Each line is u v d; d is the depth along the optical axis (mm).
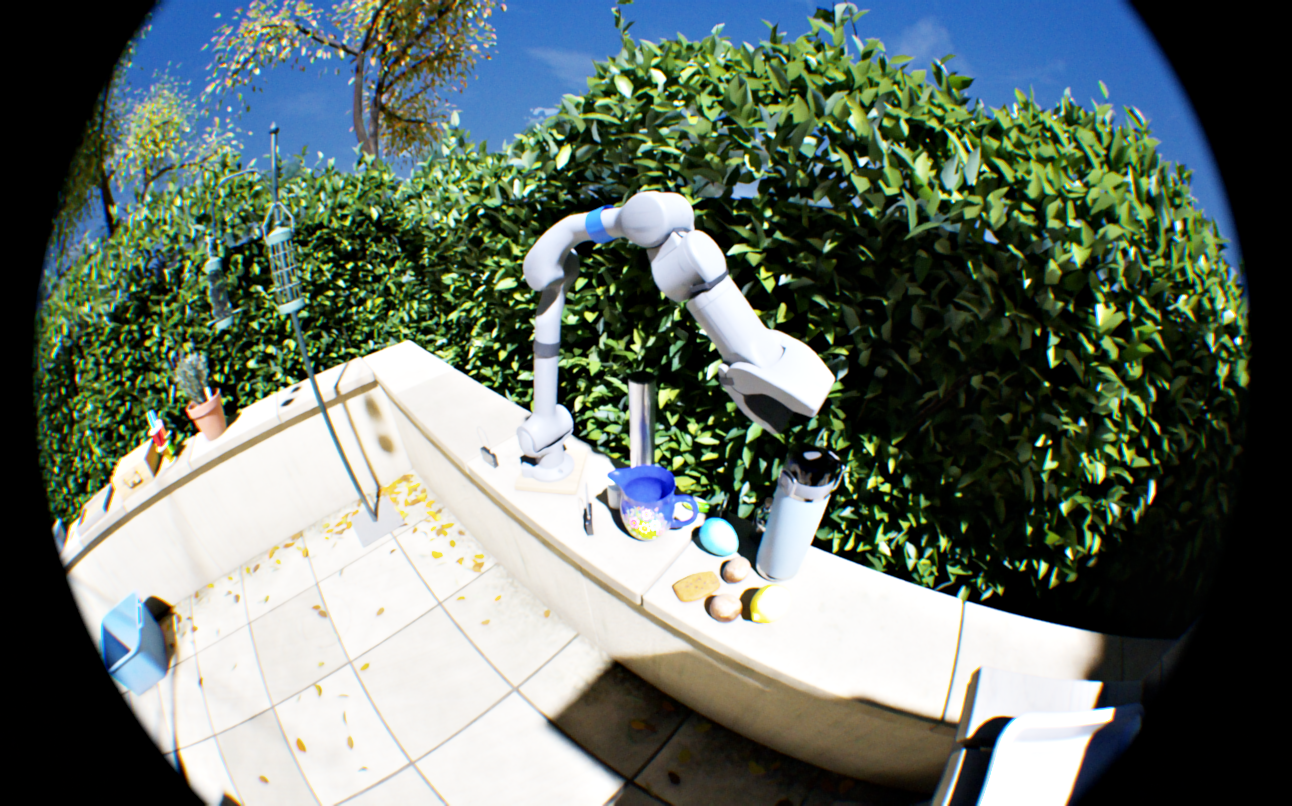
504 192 1126
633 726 702
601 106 699
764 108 548
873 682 367
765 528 569
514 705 735
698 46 749
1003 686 112
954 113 397
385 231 1673
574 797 506
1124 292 255
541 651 906
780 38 654
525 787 514
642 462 727
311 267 1309
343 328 1575
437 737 592
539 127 1011
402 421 1375
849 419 779
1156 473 212
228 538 821
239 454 890
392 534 1250
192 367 708
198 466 703
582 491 793
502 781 518
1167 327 170
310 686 577
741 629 494
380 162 1511
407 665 777
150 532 438
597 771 581
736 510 1171
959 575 724
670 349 872
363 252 1612
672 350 870
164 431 620
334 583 971
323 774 323
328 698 571
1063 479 401
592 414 1087
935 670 347
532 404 1429
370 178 1436
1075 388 352
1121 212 187
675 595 561
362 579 1024
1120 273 230
